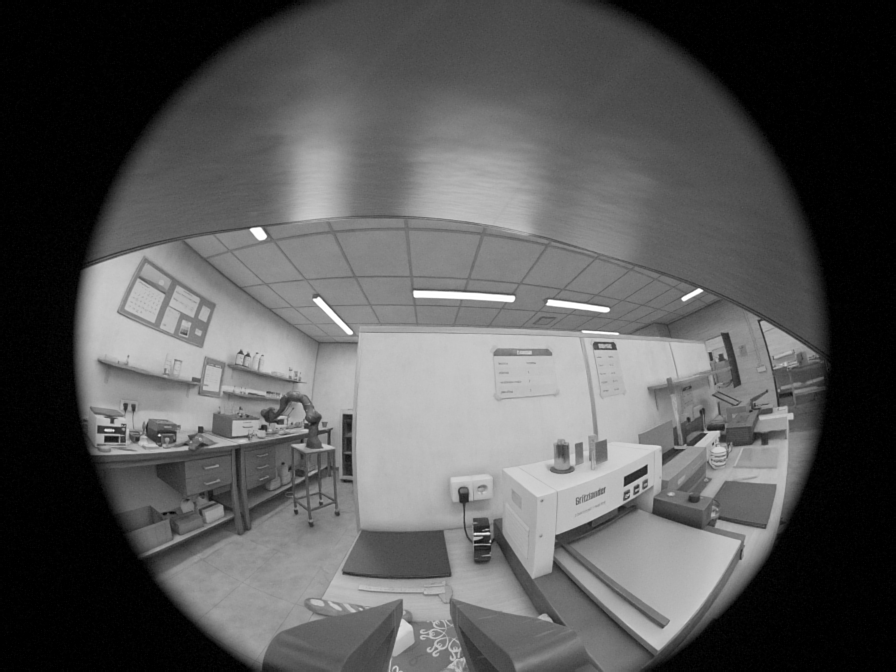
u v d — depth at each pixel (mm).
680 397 881
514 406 734
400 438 647
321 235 1213
